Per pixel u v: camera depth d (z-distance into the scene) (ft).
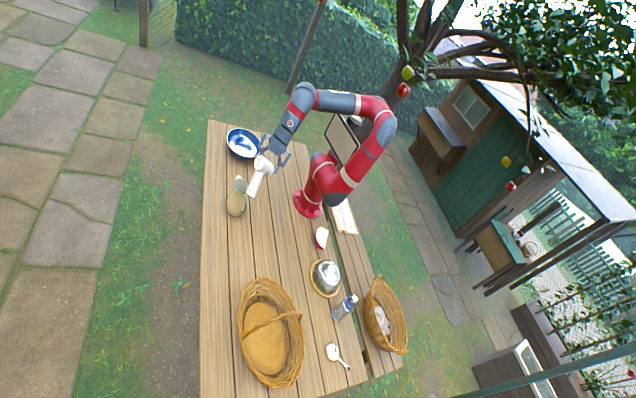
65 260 4.431
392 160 14.820
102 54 8.042
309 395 3.186
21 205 4.493
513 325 11.467
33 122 5.517
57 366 3.579
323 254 4.748
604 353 3.782
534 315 11.387
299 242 4.627
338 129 4.258
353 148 4.005
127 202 5.749
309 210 5.099
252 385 2.935
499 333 10.444
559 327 10.909
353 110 3.681
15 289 3.785
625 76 3.893
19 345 3.458
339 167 10.563
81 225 4.919
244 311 3.306
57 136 5.667
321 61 13.117
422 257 10.694
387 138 3.466
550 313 11.192
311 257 4.567
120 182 5.925
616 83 3.934
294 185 5.442
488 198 11.906
